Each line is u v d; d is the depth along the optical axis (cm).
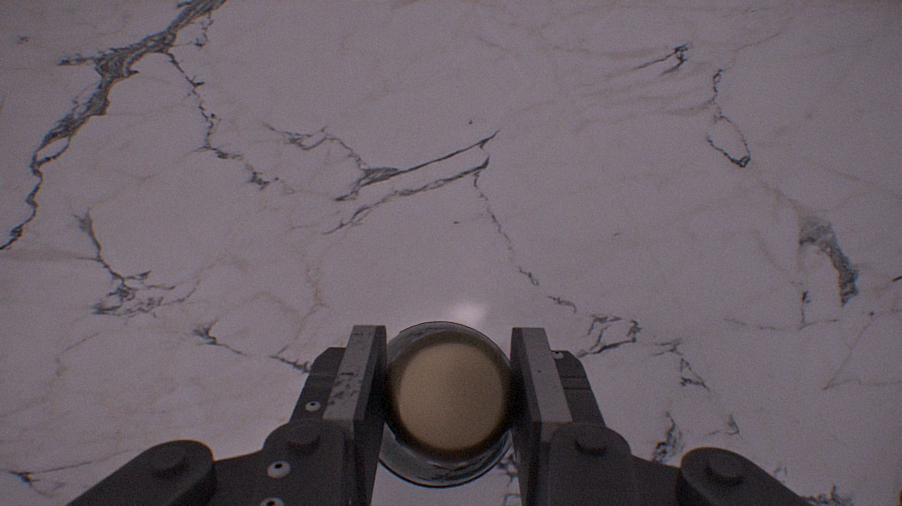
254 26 38.7
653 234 36.5
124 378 33.3
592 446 8.9
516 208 36.5
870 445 34.0
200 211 35.7
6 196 35.5
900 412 34.5
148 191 35.9
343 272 35.2
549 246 36.0
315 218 35.9
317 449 9.0
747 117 38.6
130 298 34.3
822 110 38.9
